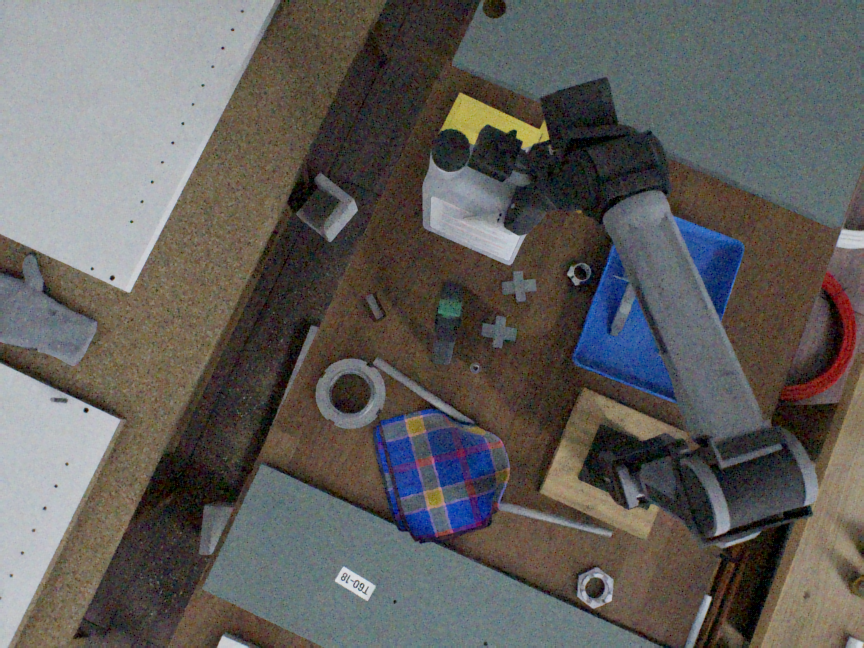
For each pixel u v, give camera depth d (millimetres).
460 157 757
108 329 1012
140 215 1017
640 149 600
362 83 1868
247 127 1055
